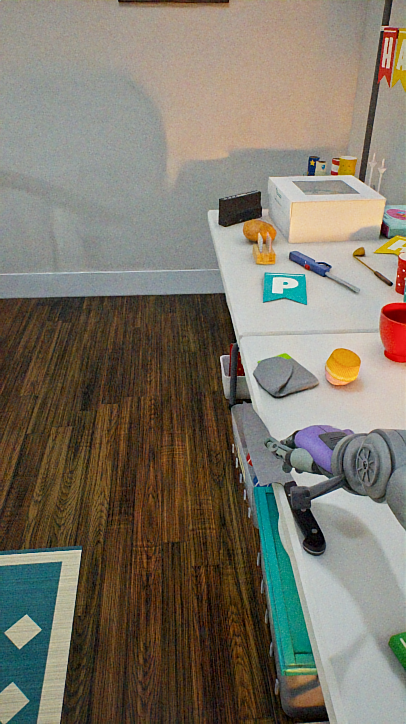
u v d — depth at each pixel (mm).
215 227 1787
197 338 2659
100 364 2452
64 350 2553
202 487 1811
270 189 1827
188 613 1426
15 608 1430
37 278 2978
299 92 2605
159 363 2463
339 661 578
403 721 528
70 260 2955
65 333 2691
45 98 2539
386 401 974
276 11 2426
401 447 479
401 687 555
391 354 1088
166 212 2858
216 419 2120
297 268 1495
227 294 1394
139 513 1713
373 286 1397
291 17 2443
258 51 2503
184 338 2658
